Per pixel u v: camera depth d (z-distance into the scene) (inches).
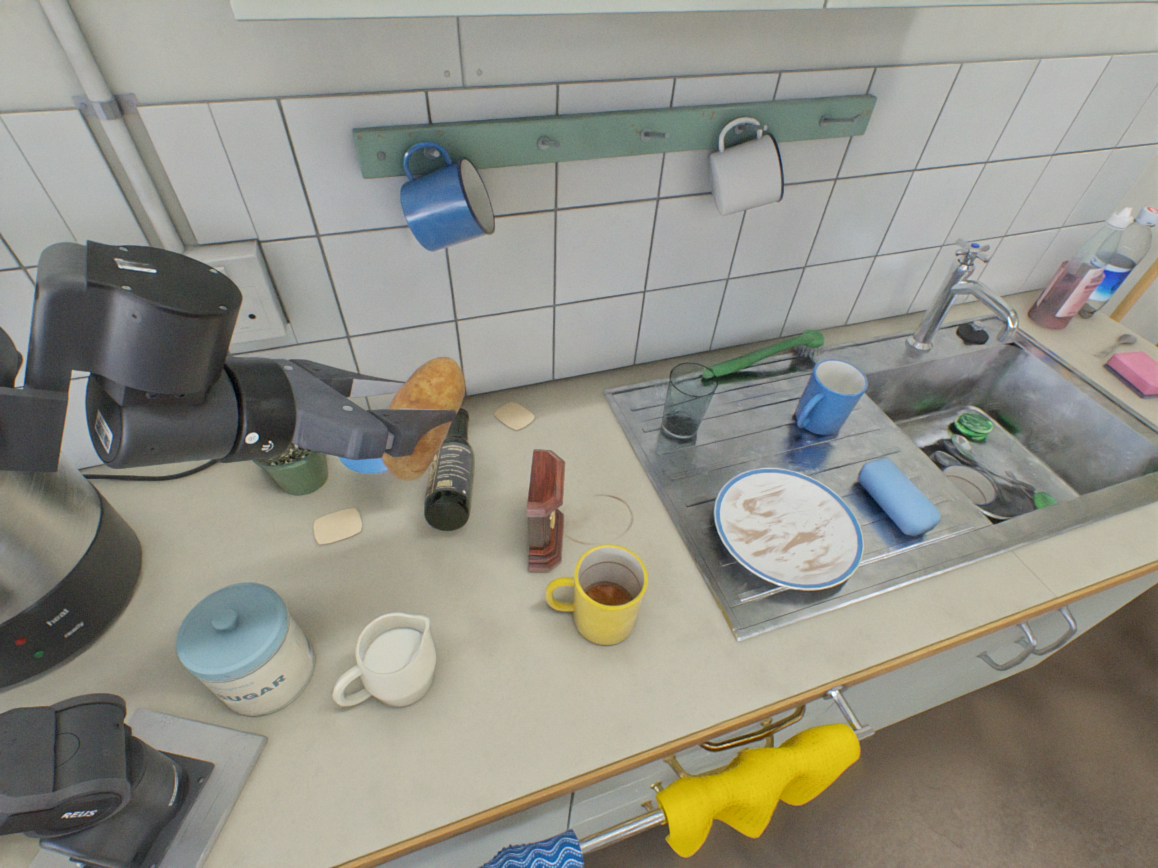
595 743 24.35
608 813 38.90
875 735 58.87
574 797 32.31
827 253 40.01
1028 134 38.44
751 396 39.69
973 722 60.19
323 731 24.18
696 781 23.93
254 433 13.03
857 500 33.84
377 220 28.61
